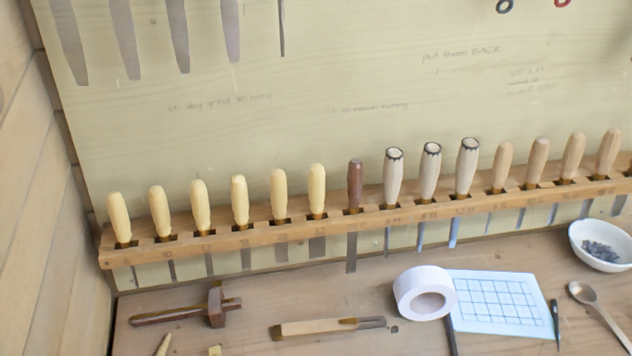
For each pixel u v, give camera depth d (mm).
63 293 796
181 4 702
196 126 884
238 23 729
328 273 1118
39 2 735
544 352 968
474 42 878
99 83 815
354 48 850
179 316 1026
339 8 809
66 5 679
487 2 842
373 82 891
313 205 924
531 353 967
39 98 787
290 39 824
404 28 845
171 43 797
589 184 993
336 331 999
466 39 873
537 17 871
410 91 912
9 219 633
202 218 894
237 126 896
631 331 1004
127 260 907
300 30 819
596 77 956
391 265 1128
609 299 1053
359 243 1097
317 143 942
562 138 1024
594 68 945
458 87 923
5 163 639
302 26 815
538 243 1162
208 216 903
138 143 884
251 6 785
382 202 974
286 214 958
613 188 994
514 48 897
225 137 905
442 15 842
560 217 1146
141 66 810
